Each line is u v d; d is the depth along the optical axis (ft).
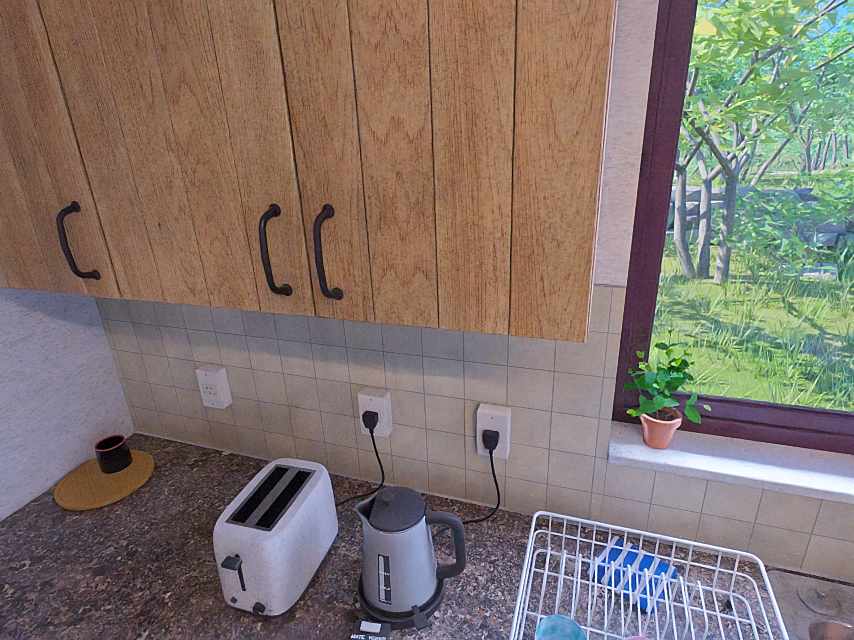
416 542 2.997
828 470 3.219
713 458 3.376
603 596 3.242
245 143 2.373
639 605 3.091
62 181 2.857
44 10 2.476
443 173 2.111
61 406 4.508
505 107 1.937
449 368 3.700
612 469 3.556
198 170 2.519
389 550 2.957
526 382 3.531
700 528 3.496
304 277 2.542
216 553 3.100
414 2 1.908
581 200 1.968
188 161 2.519
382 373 3.921
